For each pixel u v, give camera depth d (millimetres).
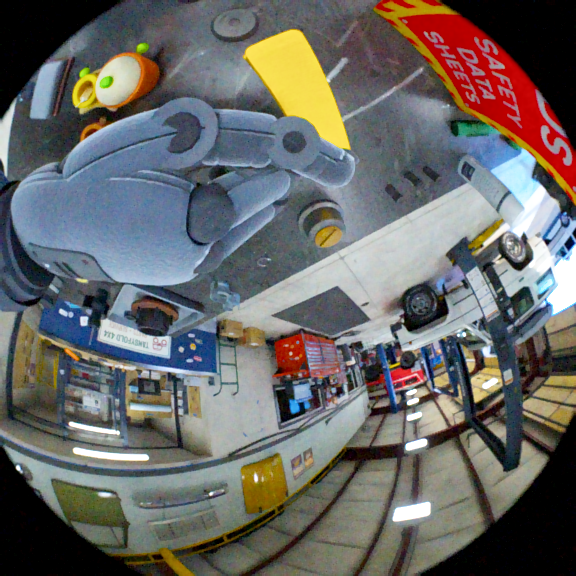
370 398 16002
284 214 364
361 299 3064
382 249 1921
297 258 492
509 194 133
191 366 1887
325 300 2833
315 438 3867
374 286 2708
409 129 203
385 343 9907
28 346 1021
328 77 144
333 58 116
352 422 5995
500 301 1279
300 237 427
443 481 1309
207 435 2110
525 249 1334
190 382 1953
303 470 2919
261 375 3625
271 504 1689
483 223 1588
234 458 2089
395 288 2932
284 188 72
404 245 1900
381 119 197
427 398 8147
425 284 3071
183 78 118
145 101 126
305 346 3518
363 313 3747
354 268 2182
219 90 150
